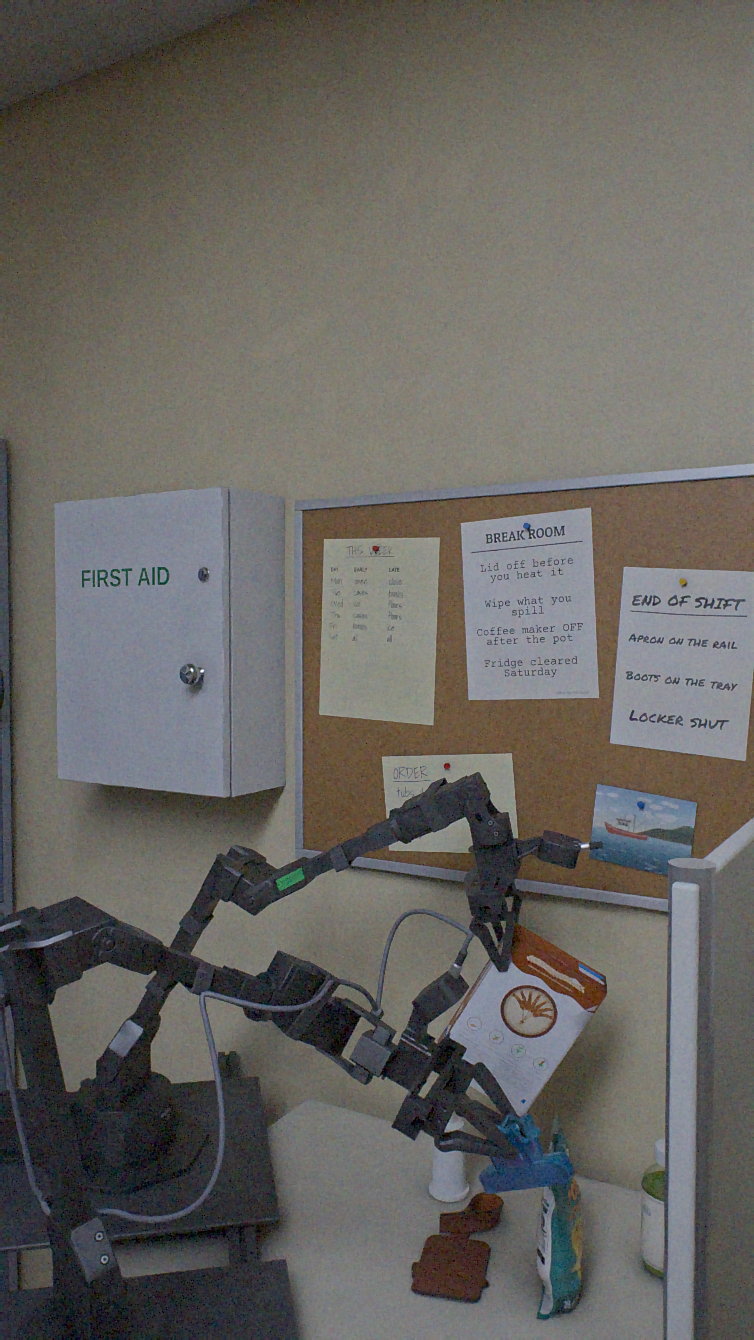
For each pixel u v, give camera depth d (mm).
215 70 1619
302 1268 1132
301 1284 1104
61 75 1773
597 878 1314
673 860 679
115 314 1751
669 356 1258
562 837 1188
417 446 1449
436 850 1436
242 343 1608
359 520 1487
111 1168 1255
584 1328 1035
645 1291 1093
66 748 1632
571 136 1315
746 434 1213
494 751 1385
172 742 1511
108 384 1765
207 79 1628
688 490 1237
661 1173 1161
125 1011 1793
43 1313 884
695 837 1247
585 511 1306
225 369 1628
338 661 1514
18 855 1930
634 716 1280
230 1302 1020
